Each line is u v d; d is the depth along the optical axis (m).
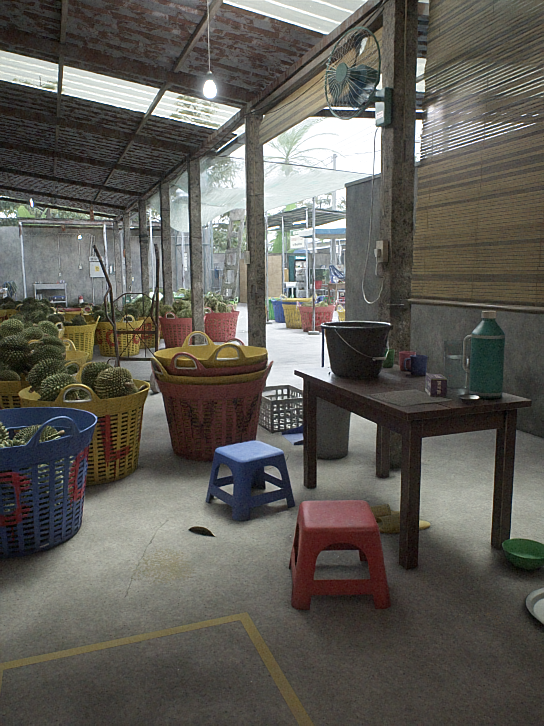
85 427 2.767
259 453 2.826
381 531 2.567
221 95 5.222
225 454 2.829
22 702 1.566
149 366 7.258
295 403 4.614
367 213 5.964
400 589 2.111
